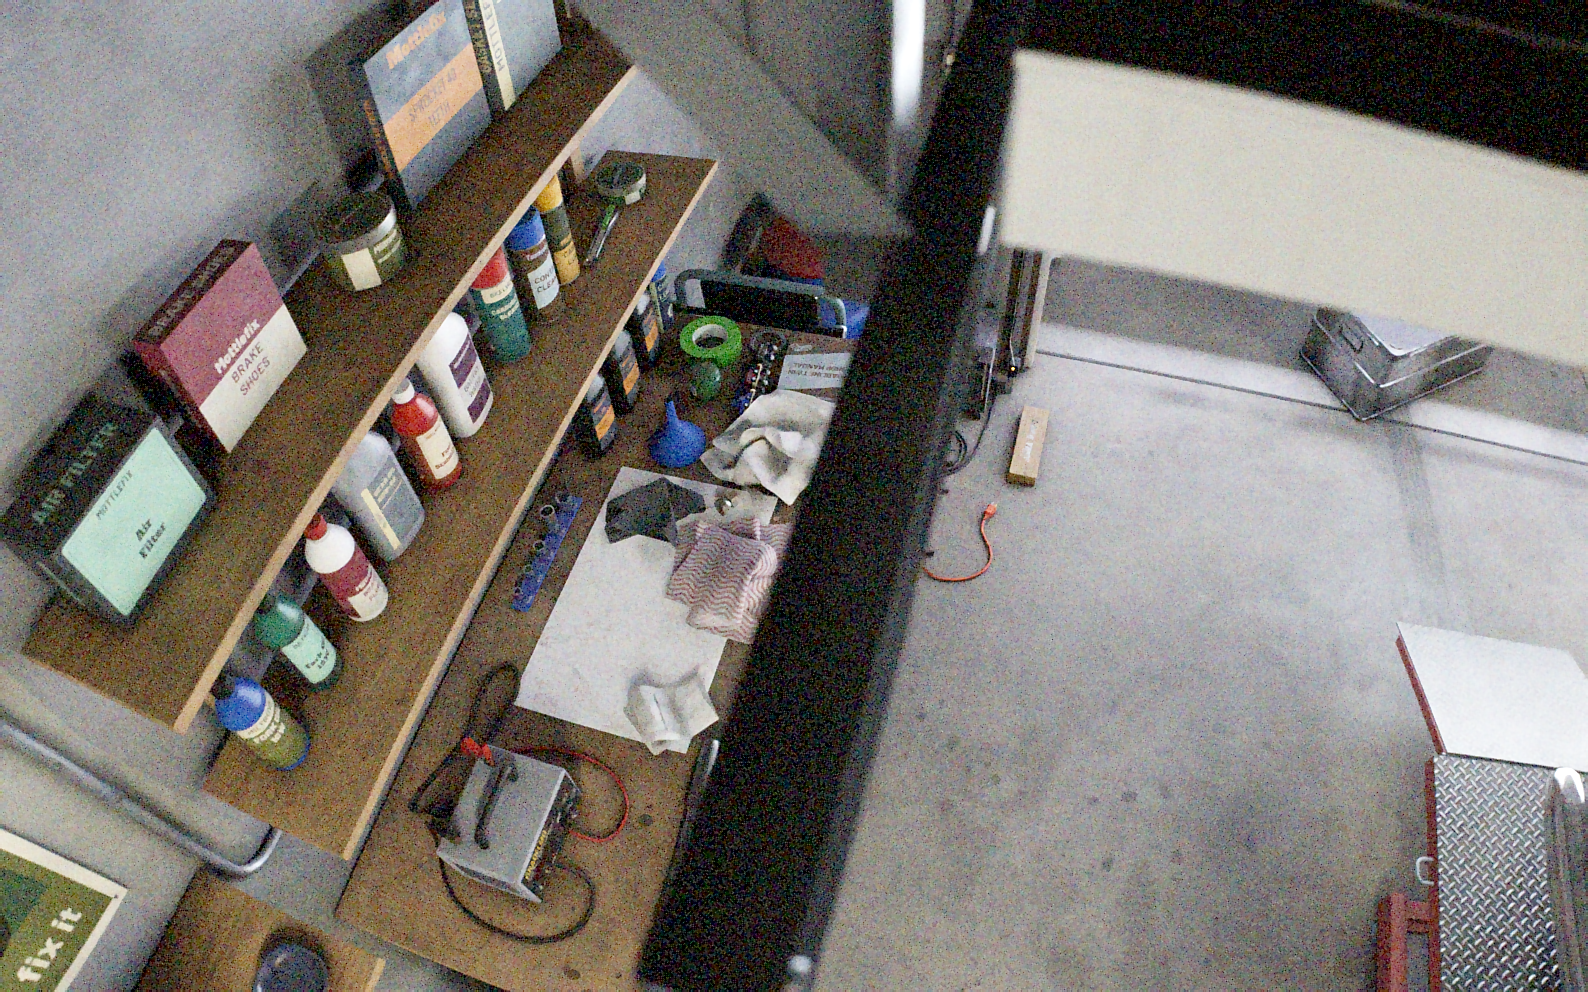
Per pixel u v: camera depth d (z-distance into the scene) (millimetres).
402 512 1247
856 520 205
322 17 1059
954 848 2327
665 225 1718
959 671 2650
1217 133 188
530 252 1445
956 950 2157
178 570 825
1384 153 178
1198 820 2331
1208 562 2845
